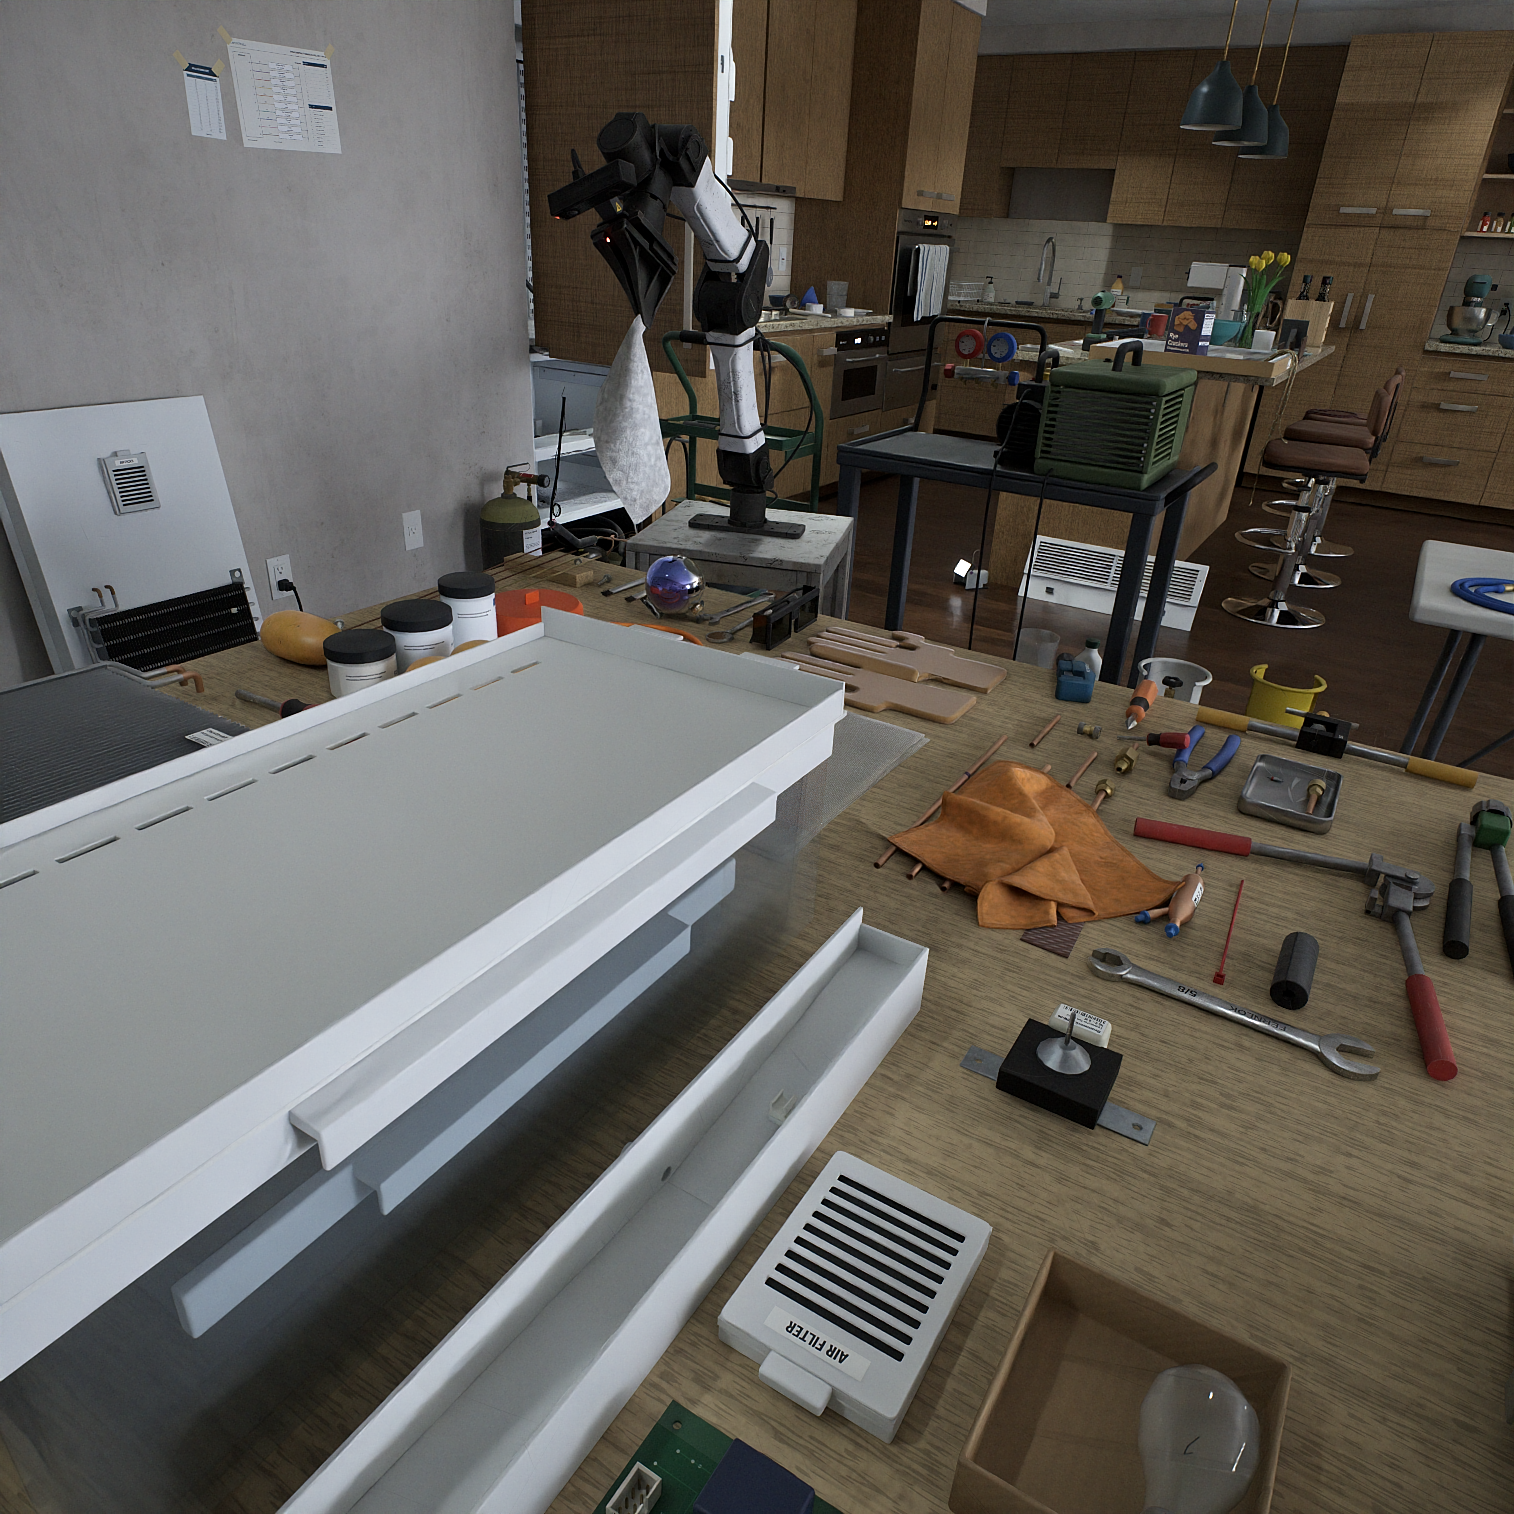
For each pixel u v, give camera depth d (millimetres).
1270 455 3896
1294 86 5969
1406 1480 454
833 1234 531
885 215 5473
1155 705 1224
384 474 3087
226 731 945
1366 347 5949
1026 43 6508
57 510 2272
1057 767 1064
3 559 2292
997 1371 452
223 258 2520
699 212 1482
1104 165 6598
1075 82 6520
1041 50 6480
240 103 2455
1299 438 4422
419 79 2835
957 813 926
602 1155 591
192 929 478
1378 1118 647
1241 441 5460
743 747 673
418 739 665
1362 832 974
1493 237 5826
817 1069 627
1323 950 803
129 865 523
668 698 740
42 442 2231
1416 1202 590
